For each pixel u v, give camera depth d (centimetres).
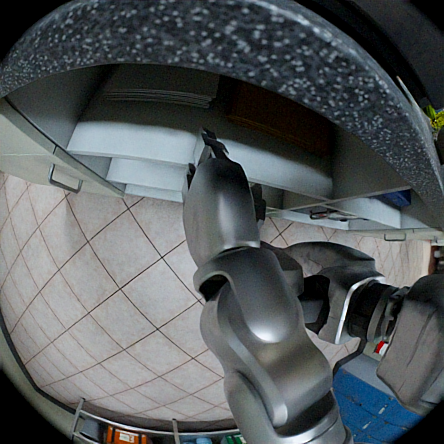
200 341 81.4
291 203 49.8
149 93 22.1
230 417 77.7
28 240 52.1
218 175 11.7
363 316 14.9
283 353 6.4
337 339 16.2
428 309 6.1
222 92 28.4
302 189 31.7
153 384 67.4
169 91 22.2
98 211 71.7
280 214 75.3
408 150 6.6
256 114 26.6
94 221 70.6
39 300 49.8
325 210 63.9
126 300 72.2
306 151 33.0
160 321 76.4
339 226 87.0
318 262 39.0
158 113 24.5
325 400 5.4
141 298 74.9
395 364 6.5
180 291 81.6
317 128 31.1
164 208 82.7
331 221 85.1
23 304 41.4
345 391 78.8
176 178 45.1
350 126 7.1
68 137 18.5
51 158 17.2
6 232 42.0
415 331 6.4
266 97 27.8
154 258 79.2
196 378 77.0
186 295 82.3
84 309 62.6
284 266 22.3
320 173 33.7
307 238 107.1
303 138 29.3
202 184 12.2
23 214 51.2
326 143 31.4
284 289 8.6
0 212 39.1
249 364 5.9
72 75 12.0
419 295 8.2
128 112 22.9
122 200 76.3
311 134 30.2
